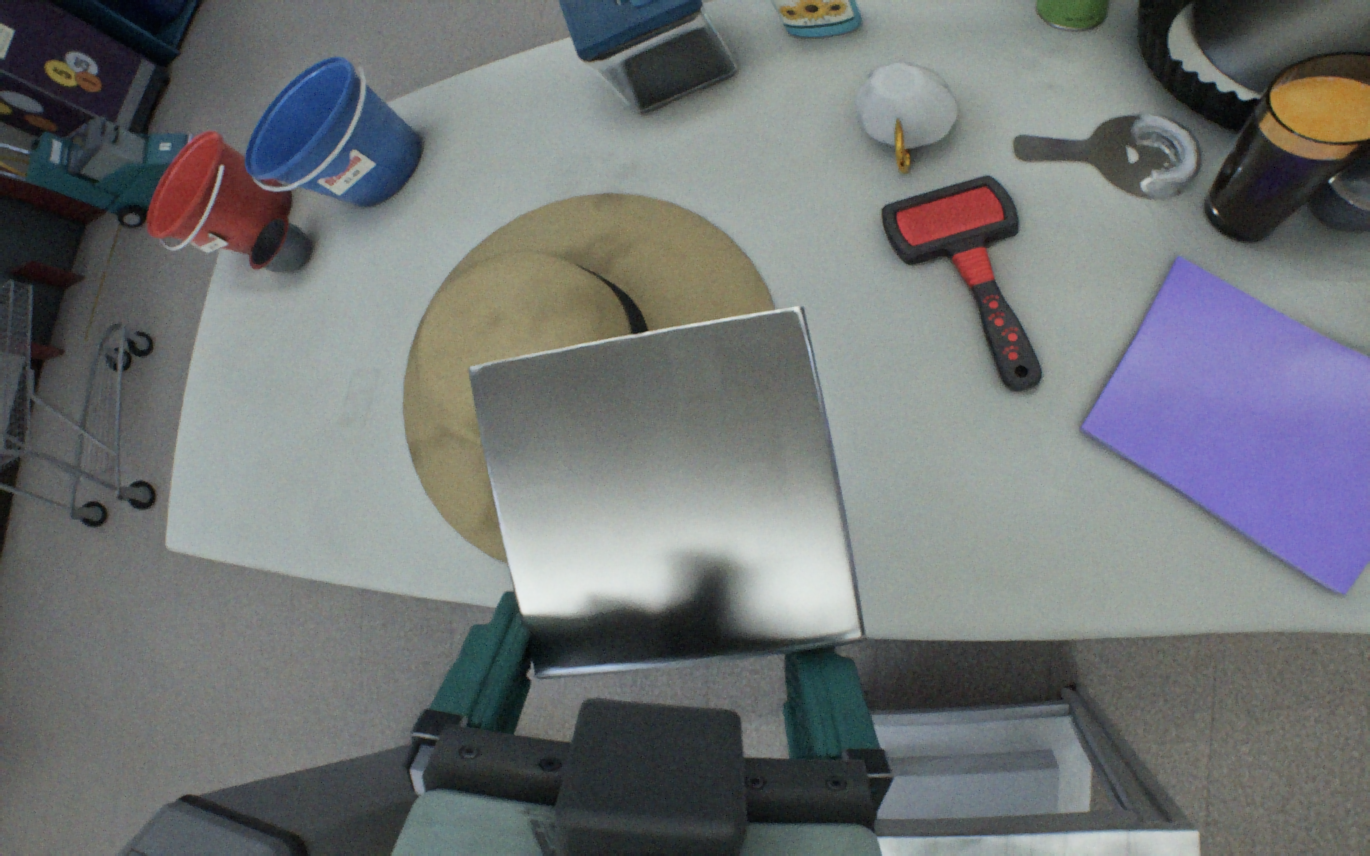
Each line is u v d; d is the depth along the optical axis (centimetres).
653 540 19.8
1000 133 49.0
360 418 68.8
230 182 72.5
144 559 211.1
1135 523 40.5
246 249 82.9
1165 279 42.2
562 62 69.1
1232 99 37.9
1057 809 83.6
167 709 191.8
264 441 75.3
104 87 284.3
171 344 229.4
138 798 192.4
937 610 44.7
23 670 247.6
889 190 51.8
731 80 59.8
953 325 48.0
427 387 50.9
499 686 17.2
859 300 51.1
